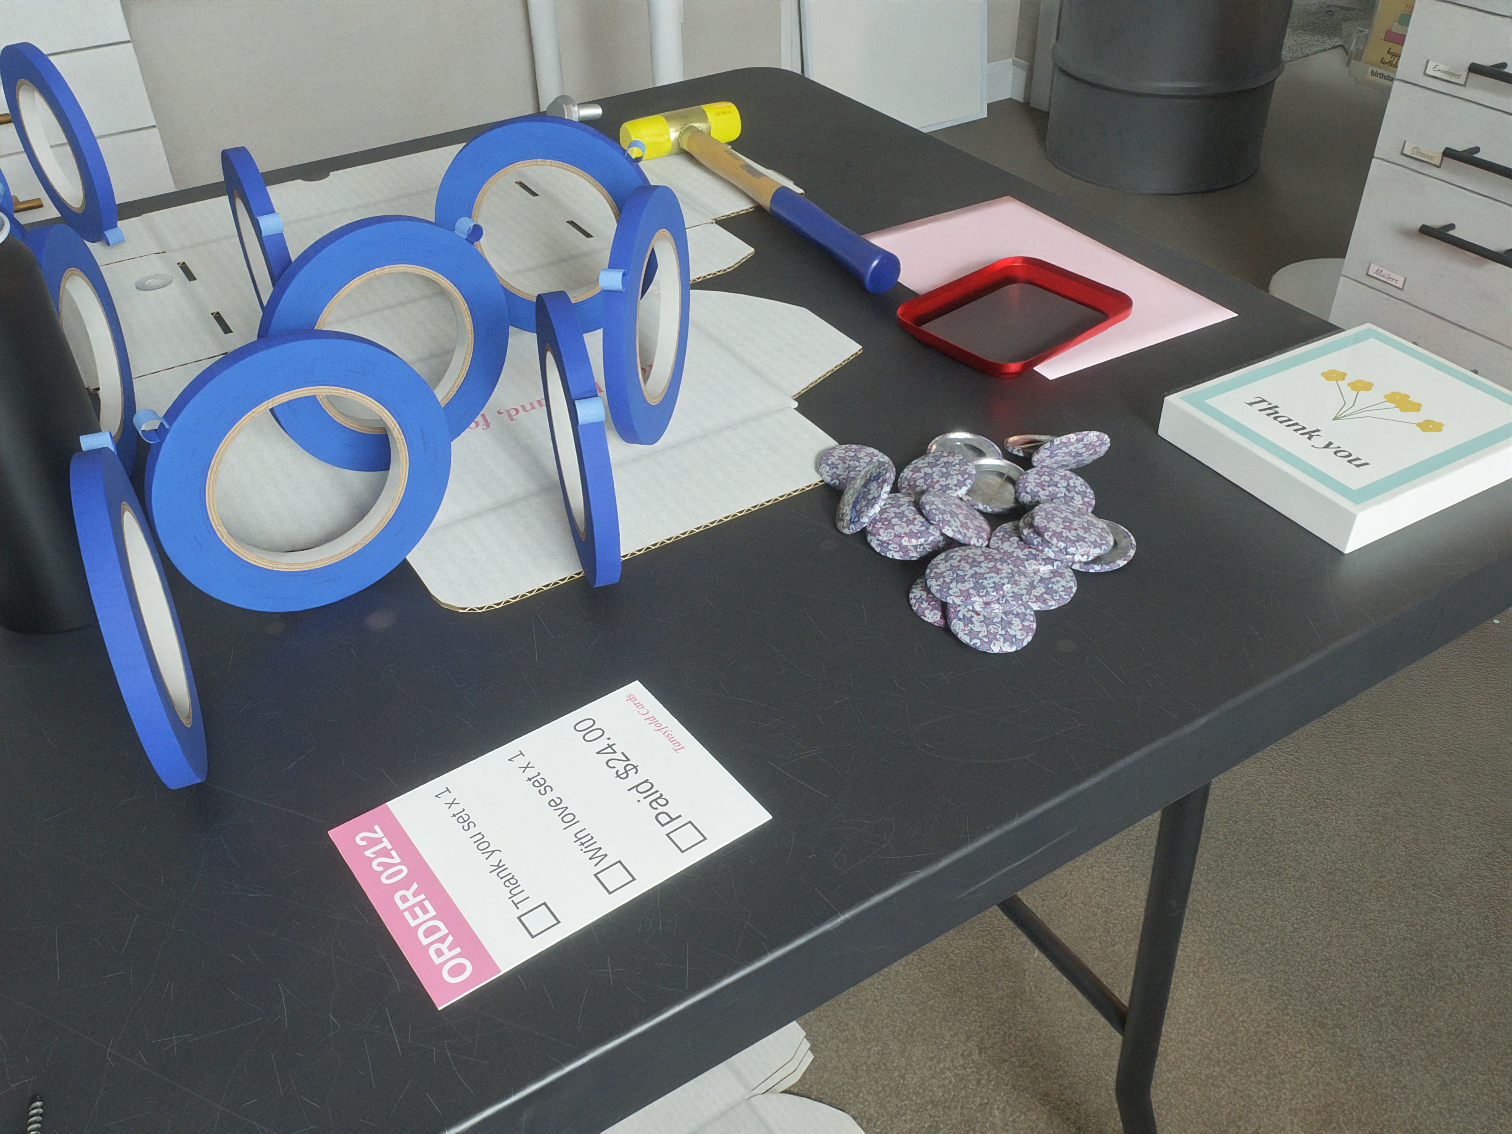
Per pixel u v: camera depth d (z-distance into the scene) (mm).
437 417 560
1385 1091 1180
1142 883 1366
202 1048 405
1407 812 1434
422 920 440
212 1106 390
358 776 493
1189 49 2593
